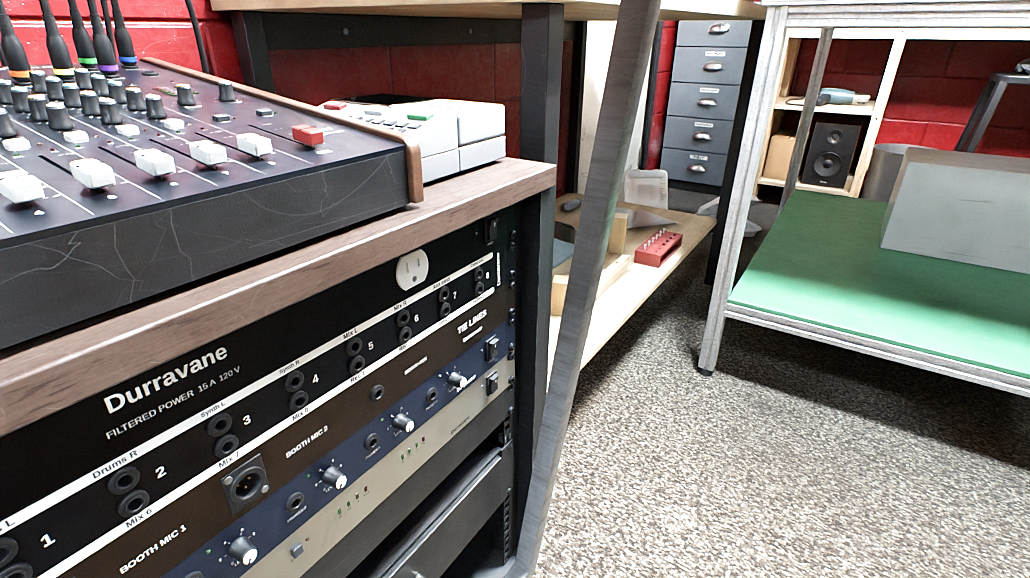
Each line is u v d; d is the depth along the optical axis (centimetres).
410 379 44.3
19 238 20.7
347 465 40.4
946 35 203.7
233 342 29.8
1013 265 137.5
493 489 62.9
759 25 146.9
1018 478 104.0
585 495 99.9
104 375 22.8
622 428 116.7
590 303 49.8
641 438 113.9
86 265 22.8
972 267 140.3
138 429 26.5
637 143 259.4
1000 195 134.0
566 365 52.9
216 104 41.5
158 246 25.1
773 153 257.8
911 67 248.0
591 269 47.1
